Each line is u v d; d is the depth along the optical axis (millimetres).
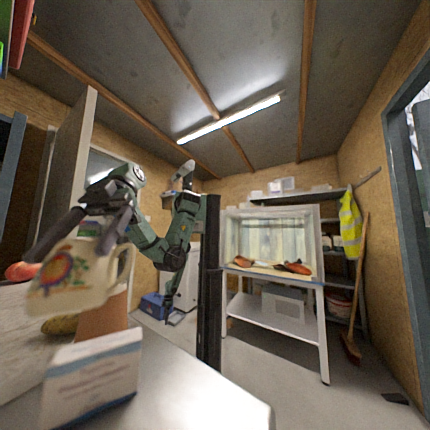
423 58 693
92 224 3892
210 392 187
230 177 2890
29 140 1112
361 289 1395
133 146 1858
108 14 756
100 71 1031
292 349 1235
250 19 763
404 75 808
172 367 220
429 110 855
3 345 251
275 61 948
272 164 2388
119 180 279
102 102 1284
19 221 1055
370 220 1233
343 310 1471
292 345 1279
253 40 846
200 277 793
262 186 2516
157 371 213
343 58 923
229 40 848
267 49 886
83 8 737
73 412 154
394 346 1008
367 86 1095
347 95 1170
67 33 833
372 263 1236
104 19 774
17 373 204
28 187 1098
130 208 244
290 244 1690
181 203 530
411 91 813
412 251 846
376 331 1228
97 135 1511
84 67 1008
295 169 2264
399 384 965
